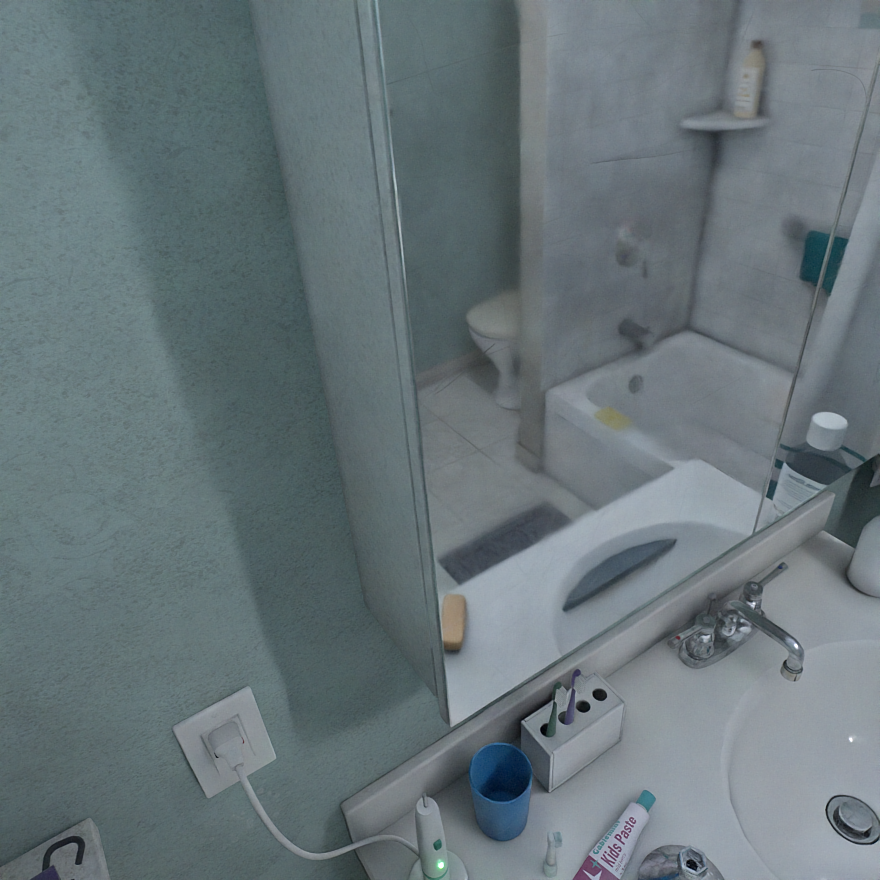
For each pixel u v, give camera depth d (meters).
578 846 0.805
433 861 0.719
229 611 0.567
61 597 0.478
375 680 0.718
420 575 0.484
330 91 0.332
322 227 0.401
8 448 0.413
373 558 0.568
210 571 0.537
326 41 0.317
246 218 0.428
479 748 0.872
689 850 0.721
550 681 0.896
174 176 0.395
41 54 0.337
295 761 0.707
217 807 0.673
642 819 0.802
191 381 0.457
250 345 0.468
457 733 0.844
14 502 0.430
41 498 0.438
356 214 0.357
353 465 0.520
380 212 0.337
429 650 0.531
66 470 0.439
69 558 0.468
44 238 0.374
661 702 0.947
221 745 0.598
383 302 0.369
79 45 0.344
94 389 0.425
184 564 0.521
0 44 0.328
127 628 0.519
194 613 0.548
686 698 0.949
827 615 1.044
